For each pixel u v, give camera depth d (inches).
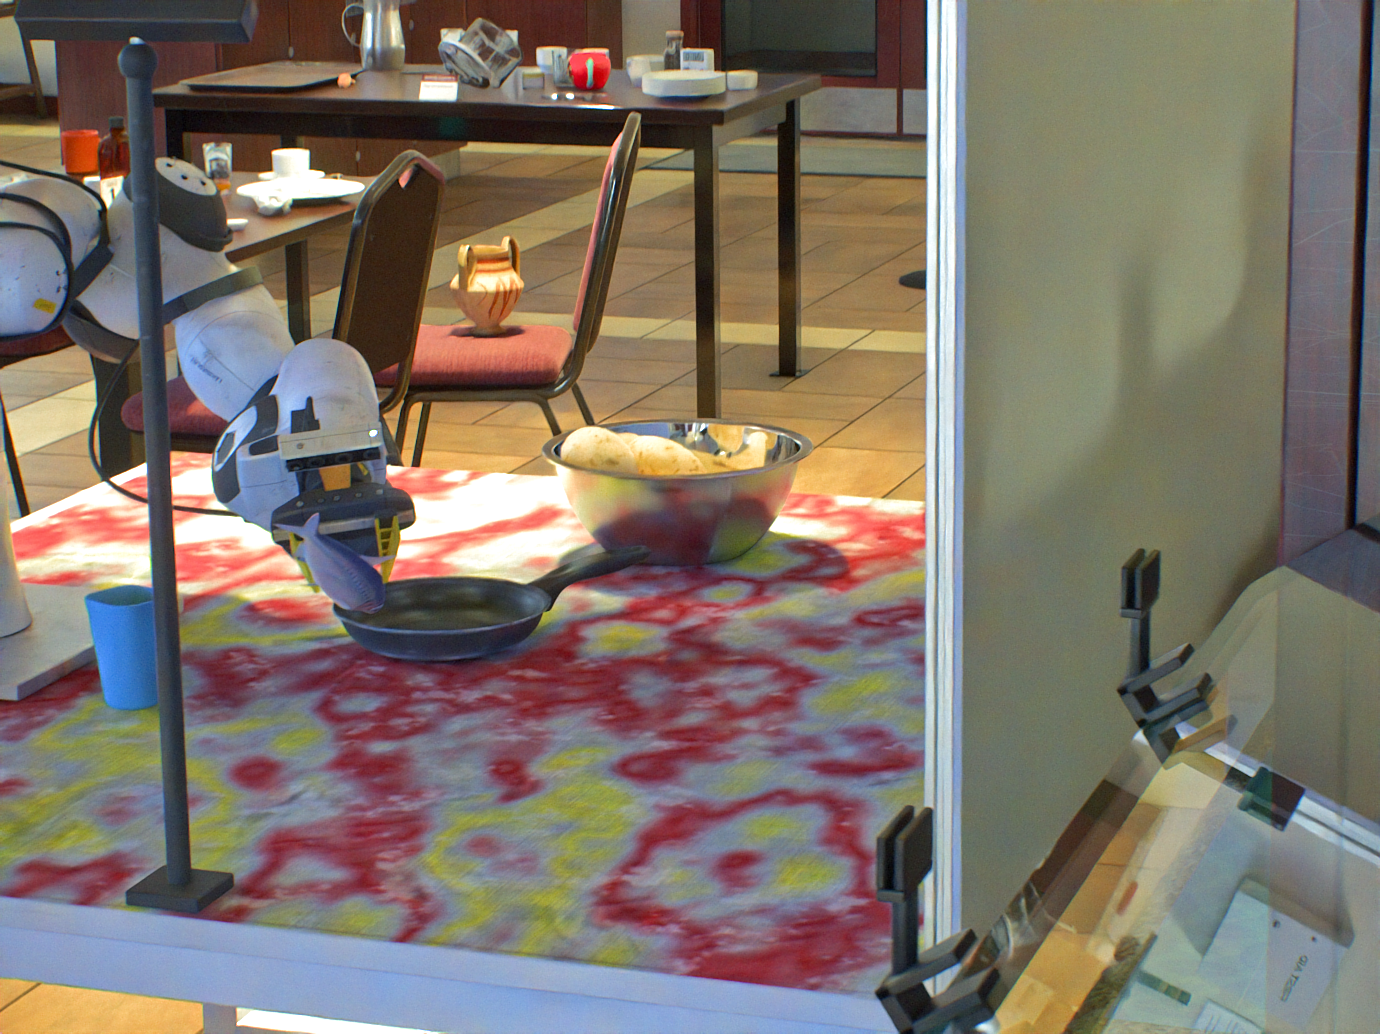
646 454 138.43
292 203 278.61
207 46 433.79
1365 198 57.87
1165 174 108.03
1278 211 129.72
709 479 131.80
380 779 108.65
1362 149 57.43
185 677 120.34
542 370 271.66
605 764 109.87
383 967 94.65
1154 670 50.61
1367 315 58.27
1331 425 58.60
